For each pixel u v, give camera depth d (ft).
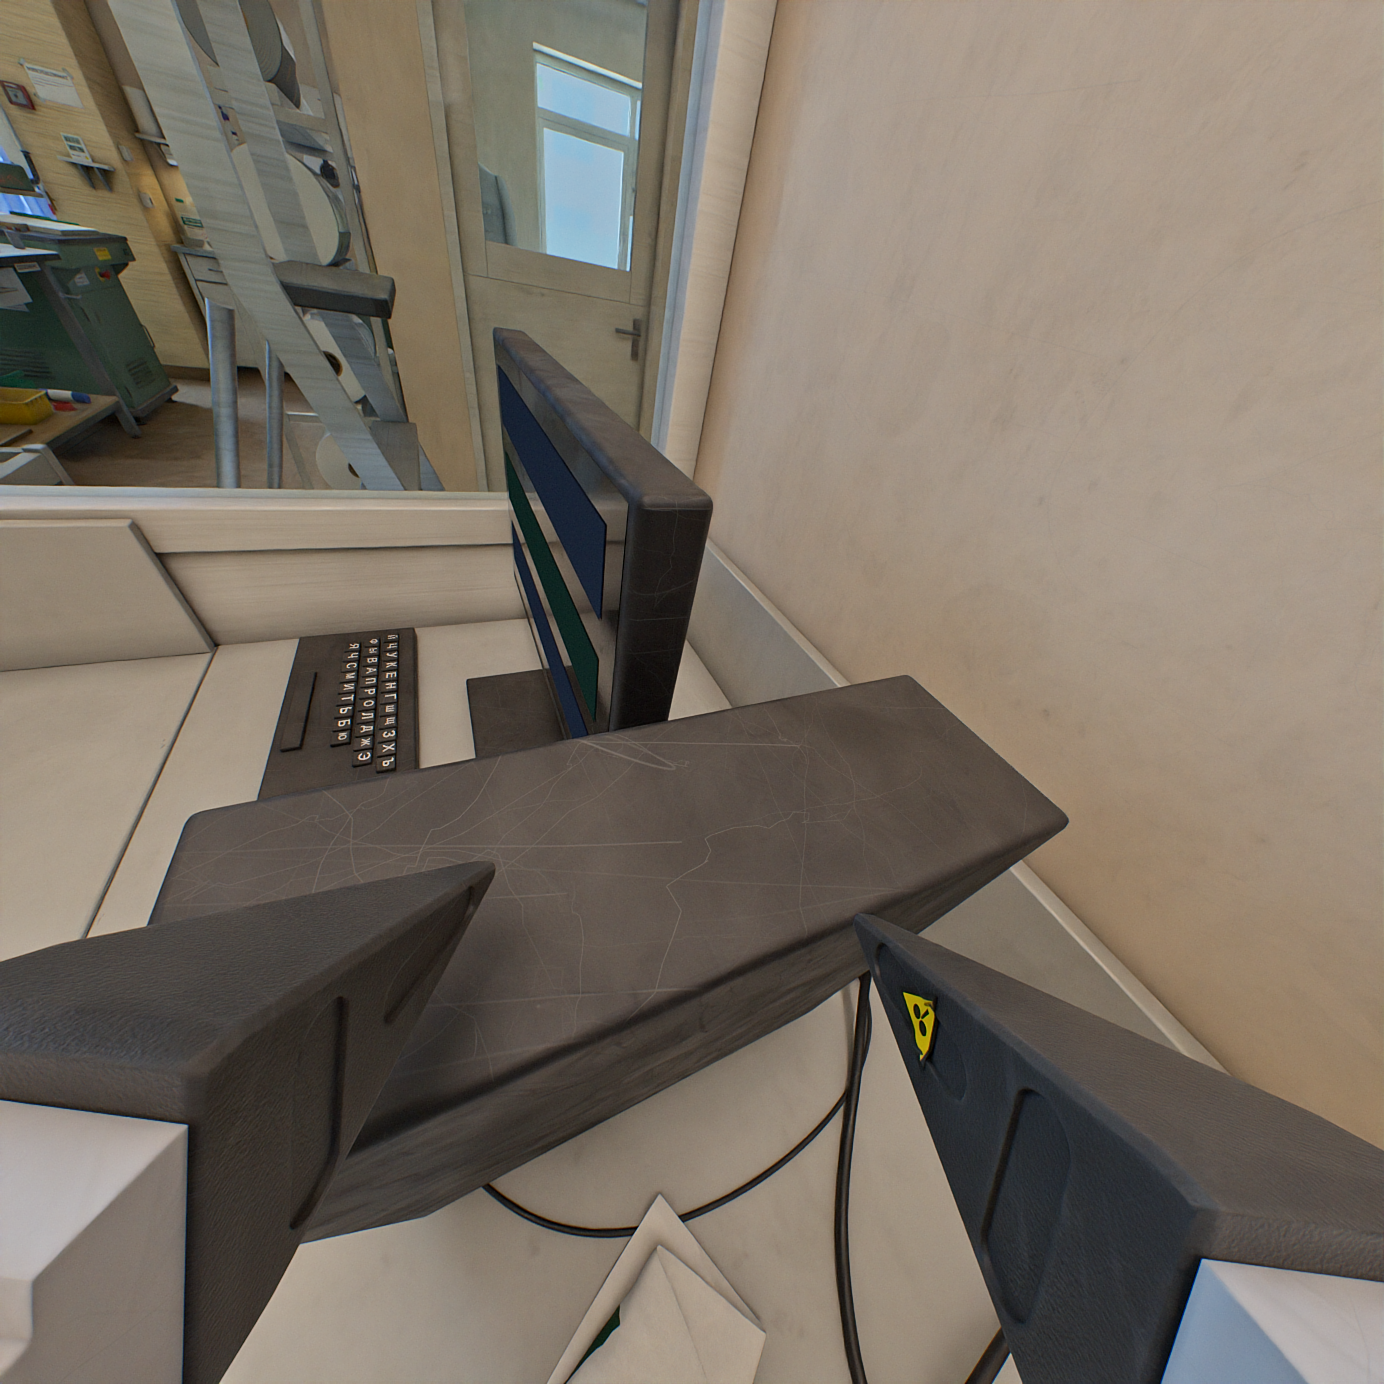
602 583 0.700
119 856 1.221
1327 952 0.655
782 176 1.363
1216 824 0.738
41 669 1.617
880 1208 0.950
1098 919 0.909
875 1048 1.159
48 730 1.450
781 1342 0.808
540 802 0.464
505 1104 0.358
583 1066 0.379
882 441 1.191
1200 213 0.657
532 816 0.451
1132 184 0.714
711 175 1.465
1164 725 0.776
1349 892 0.630
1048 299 0.831
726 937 0.394
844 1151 0.990
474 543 1.961
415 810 0.436
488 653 2.052
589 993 0.348
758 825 0.484
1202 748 0.739
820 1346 0.811
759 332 1.564
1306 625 0.628
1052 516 0.876
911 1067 0.225
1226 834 0.729
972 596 1.039
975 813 0.543
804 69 1.235
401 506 1.773
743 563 1.870
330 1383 0.714
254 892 0.364
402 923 0.196
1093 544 0.826
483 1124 0.383
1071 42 0.752
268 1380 0.708
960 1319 0.858
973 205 0.918
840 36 1.124
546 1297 0.805
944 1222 0.949
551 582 1.111
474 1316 0.779
